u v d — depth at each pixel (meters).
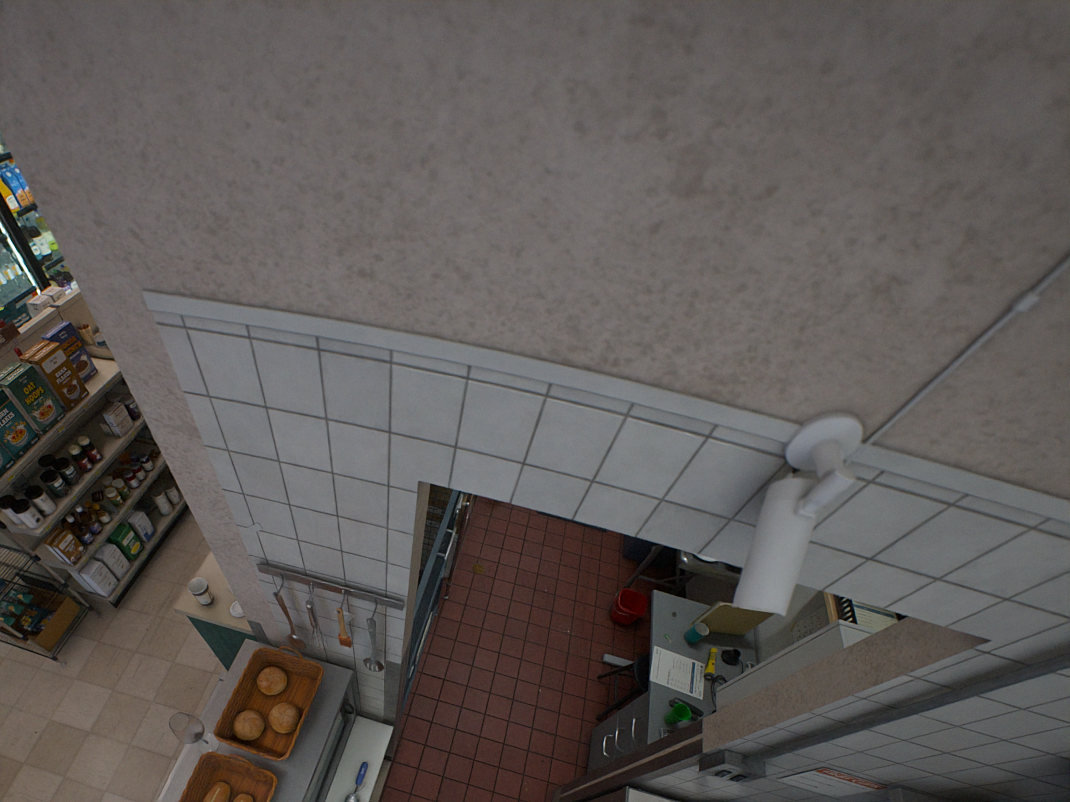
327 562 1.015
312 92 0.354
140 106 0.391
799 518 0.477
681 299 0.408
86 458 2.458
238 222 0.461
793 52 0.266
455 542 2.704
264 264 0.494
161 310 0.575
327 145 0.384
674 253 0.380
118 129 0.411
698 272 0.386
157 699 2.724
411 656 2.148
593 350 0.475
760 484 0.543
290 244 0.468
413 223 0.421
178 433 0.784
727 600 2.542
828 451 0.449
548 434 0.582
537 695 2.816
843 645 0.962
